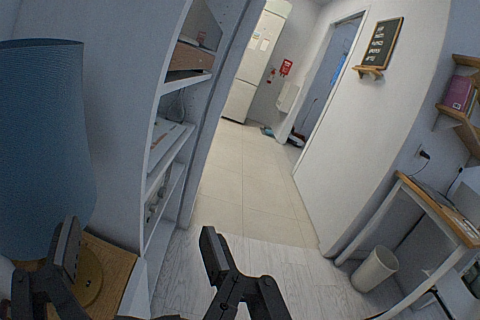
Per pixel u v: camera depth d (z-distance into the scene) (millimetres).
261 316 95
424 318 762
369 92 1276
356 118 1369
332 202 1359
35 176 72
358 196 1084
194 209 1156
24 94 52
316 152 1835
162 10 155
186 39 280
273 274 939
